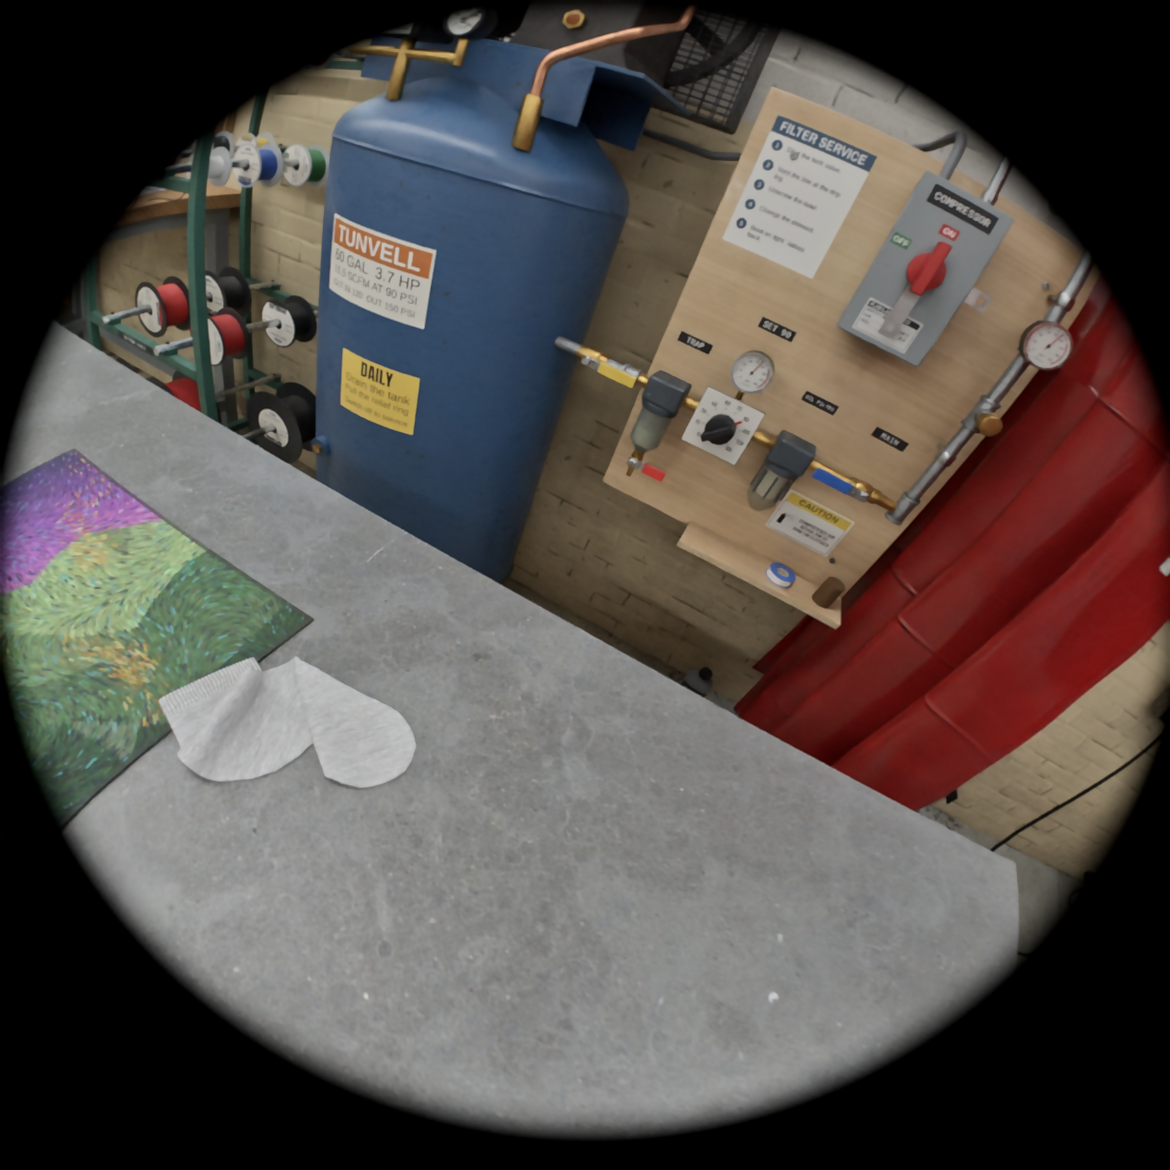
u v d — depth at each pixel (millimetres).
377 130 606
